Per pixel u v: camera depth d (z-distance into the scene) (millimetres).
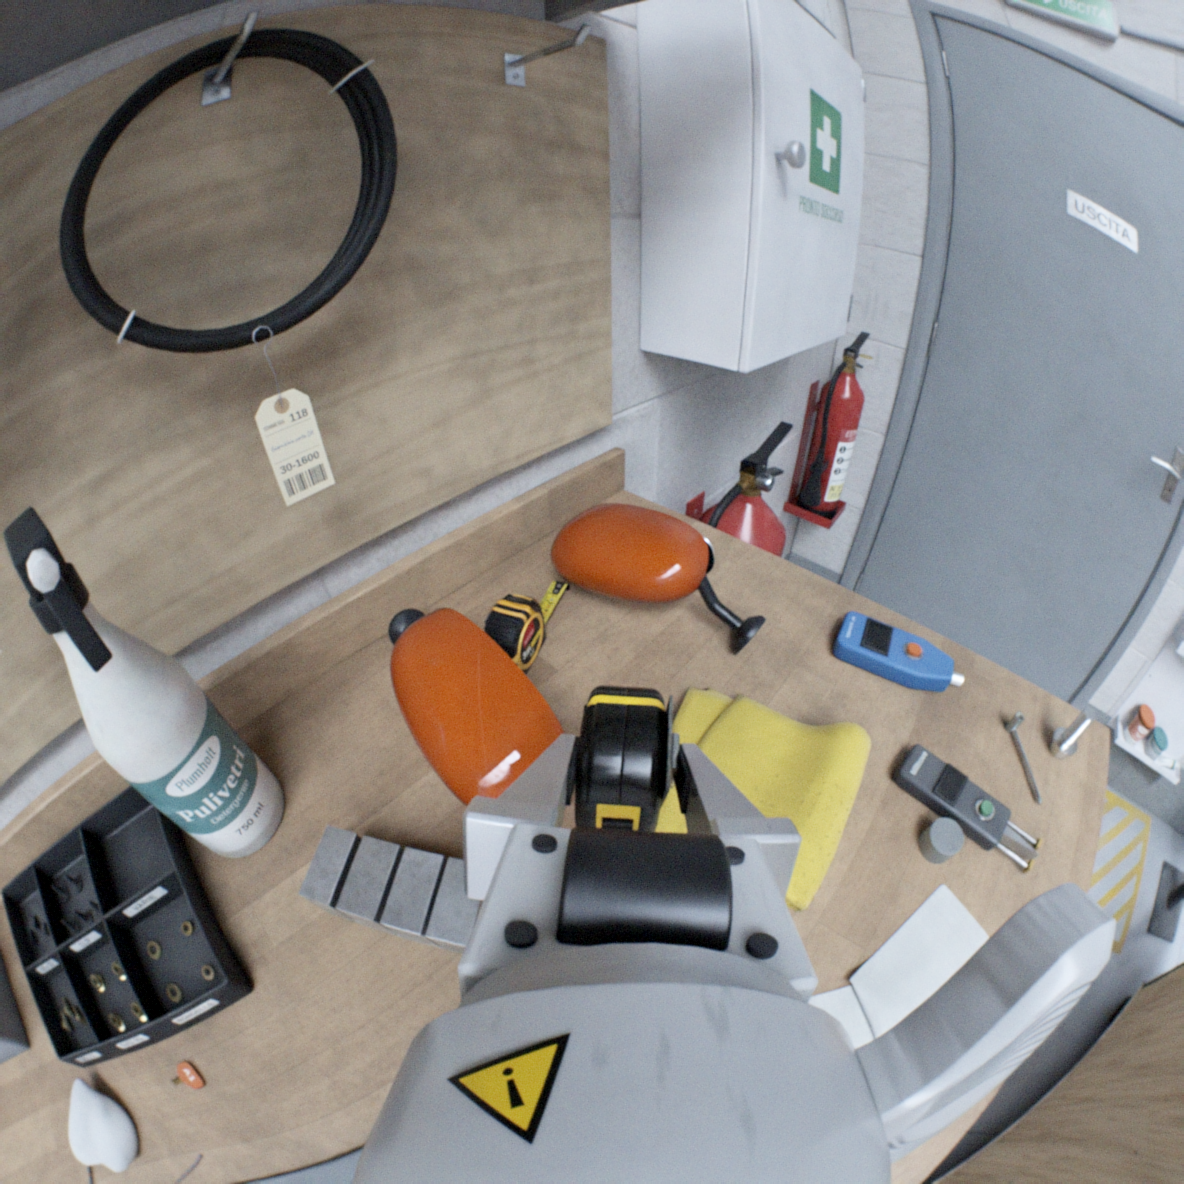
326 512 372
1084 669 983
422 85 248
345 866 247
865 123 771
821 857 259
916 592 1343
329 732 375
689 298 513
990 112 510
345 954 237
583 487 603
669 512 623
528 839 106
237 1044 163
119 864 243
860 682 400
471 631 345
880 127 753
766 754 329
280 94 183
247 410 289
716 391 793
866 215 927
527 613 397
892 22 480
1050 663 1073
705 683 411
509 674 323
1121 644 852
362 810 321
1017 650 1149
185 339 199
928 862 266
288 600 390
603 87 351
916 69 563
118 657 194
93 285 146
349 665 434
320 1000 208
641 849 85
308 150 226
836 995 207
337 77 185
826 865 260
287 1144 101
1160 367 519
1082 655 979
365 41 193
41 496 188
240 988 190
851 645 407
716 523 731
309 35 138
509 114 311
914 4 365
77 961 143
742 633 413
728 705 372
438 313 368
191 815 234
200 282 224
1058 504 912
